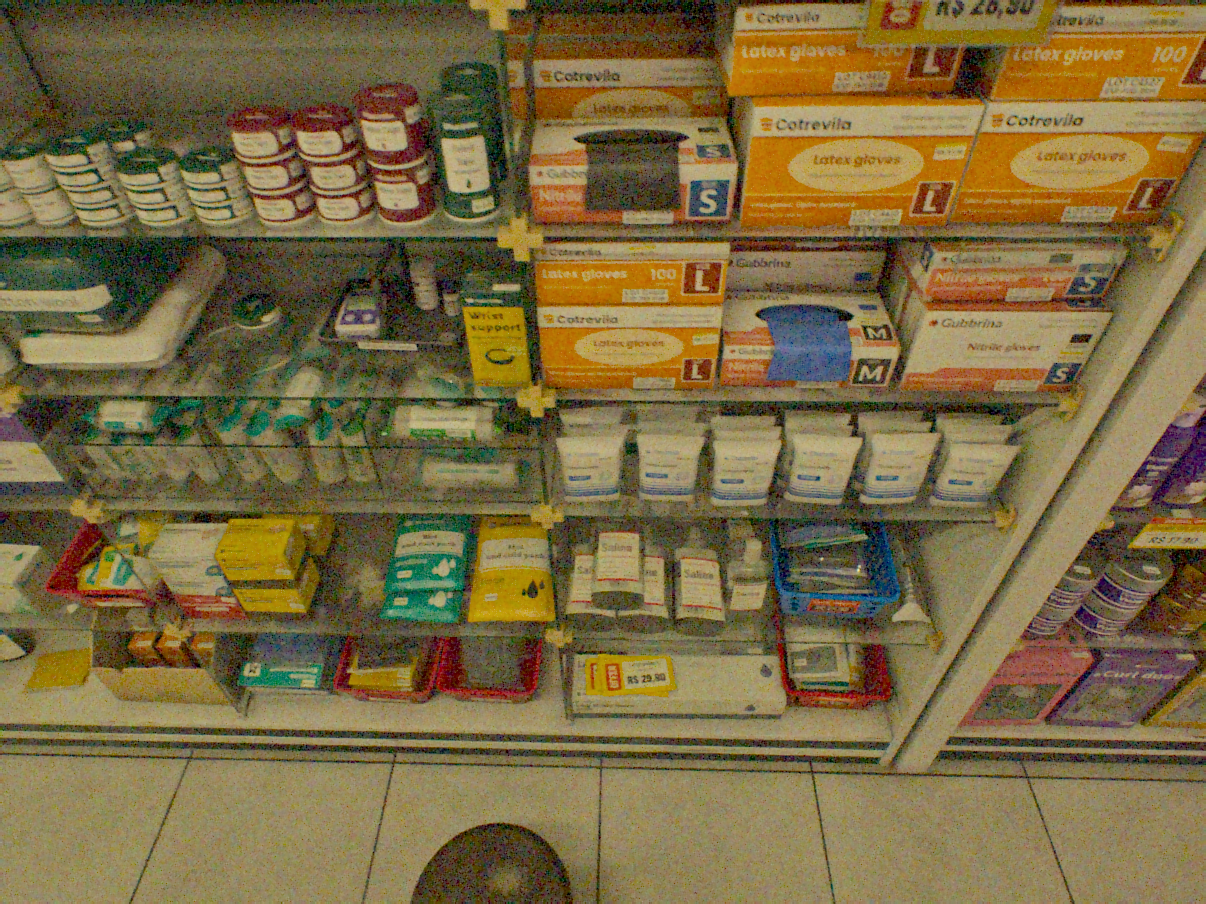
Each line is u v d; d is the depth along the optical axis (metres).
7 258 0.790
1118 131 0.649
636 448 1.059
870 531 1.283
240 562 1.125
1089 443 0.863
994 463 0.929
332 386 1.034
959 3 0.558
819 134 0.652
